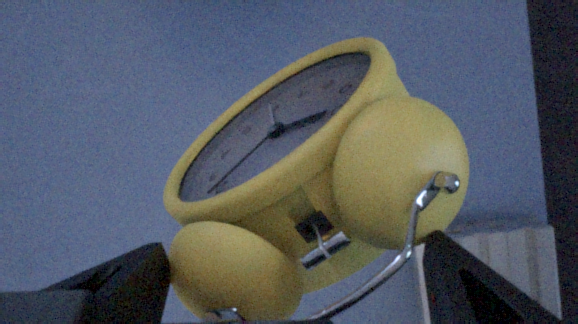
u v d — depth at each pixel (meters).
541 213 0.410
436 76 0.406
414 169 0.128
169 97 0.442
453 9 0.396
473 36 0.397
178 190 0.198
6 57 0.459
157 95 0.443
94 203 0.469
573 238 1.161
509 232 0.378
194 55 0.433
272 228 0.153
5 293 0.101
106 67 0.446
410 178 0.127
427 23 0.400
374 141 0.128
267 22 0.419
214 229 0.143
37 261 0.488
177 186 0.201
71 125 0.460
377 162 0.127
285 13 0.416
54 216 0.477
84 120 0.457
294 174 0.142
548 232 0.373
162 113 0.445
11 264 0.493
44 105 0.461
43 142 0.467
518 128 0.402
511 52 0.394
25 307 0.098
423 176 0.129
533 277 0.386
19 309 0.097
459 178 0.137
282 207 0.148
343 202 0.134
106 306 0.106
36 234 0.483
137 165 0.456
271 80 0.243
